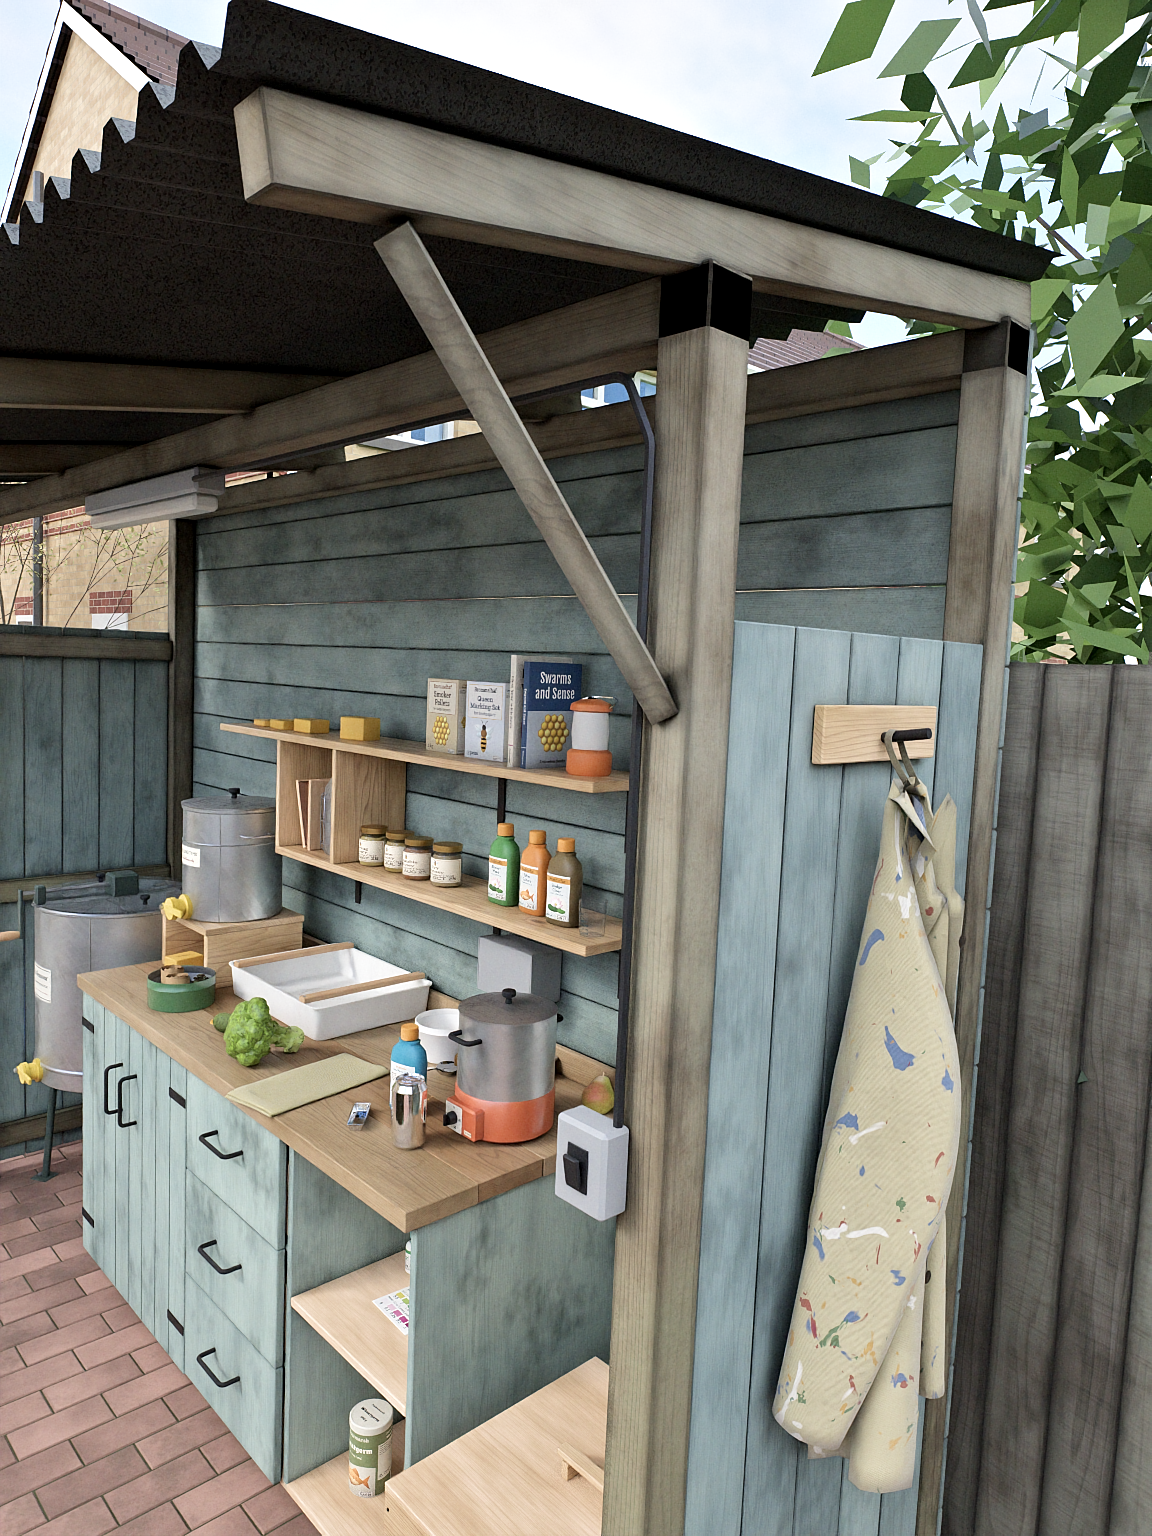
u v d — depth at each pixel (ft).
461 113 2.682
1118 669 5.001
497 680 8.019
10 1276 9.431
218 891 9.192
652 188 3.219
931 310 4.432
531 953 7.382
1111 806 5.038
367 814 8.712
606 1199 3.682
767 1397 4.251
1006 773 5.390
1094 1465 5.144
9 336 4.652
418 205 2.651
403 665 8.947
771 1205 4.140
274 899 9.526
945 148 8.637
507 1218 6.107
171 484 6.473
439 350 2.811
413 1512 5.071
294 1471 6.876
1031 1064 5.347
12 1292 9.201
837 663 4.112
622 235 3.149
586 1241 6.603
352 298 4.442
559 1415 5.772
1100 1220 5.107
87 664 11.423
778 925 4.009
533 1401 5.874
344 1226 6.976
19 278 3.782
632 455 6.919
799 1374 4.111
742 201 3.524
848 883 4.323
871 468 5.632
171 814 12.106
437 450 8.120
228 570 11.361
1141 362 10.451
